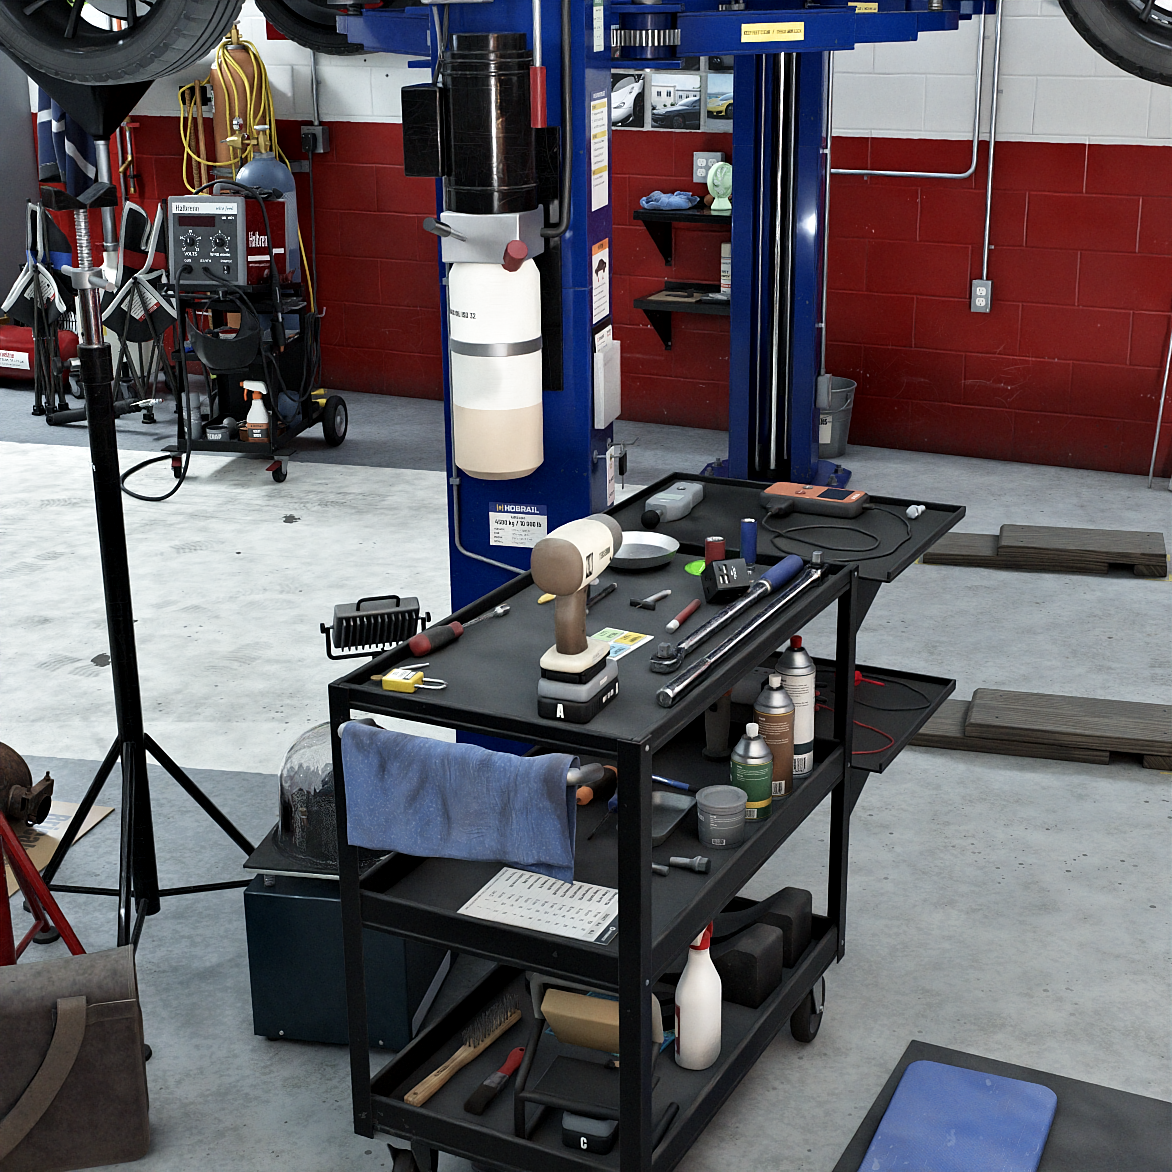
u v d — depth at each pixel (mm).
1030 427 6912
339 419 7296
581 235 3502
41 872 3874
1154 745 4276
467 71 3267
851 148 6921
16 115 8596
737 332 6536
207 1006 3364
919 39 6690
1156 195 6468
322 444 7364
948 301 6918
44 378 7935
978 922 3625
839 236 7040
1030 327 6804
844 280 7081
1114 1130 2963
